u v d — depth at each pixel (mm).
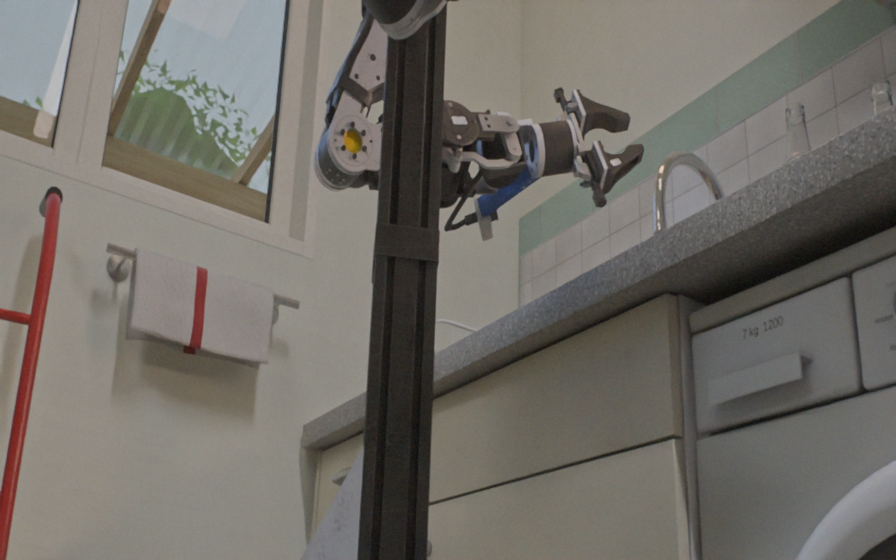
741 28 1829
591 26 2288
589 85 2248
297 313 1960
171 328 1699
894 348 832
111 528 1642
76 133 1865
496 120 1090
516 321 1264
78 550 1601
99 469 1653
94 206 1758
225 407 1818
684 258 1000
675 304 1073
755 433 958
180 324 1706
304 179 2083
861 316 869
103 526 1635
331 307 2013
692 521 1002
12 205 1668
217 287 1764
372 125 1017
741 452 969
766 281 1039
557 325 1194
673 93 1971
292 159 2153
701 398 1027
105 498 1648
